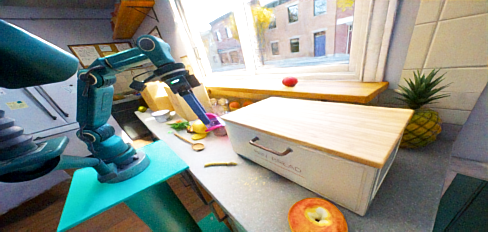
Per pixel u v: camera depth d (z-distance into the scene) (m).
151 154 0.663
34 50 0.147
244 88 0.827
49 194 1.744
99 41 2.612
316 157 0.321
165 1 1.342
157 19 1.613
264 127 0.403
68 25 2.371
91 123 0.448
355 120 0.366
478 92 0.419
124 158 0.521
